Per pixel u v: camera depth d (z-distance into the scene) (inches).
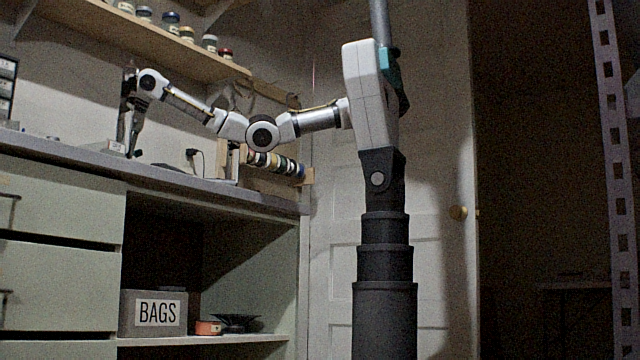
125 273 74.19
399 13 106.15
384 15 61.86
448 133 95.88
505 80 193.33
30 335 60.04
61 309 47.34
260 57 102.65
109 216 52.42
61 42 70.02
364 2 110.82
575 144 195.85
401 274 55.11
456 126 95.21
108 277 51.65
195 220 83.61
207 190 62.03
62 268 47.87
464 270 90.33
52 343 46.24
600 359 178.98
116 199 53.24
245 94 98.50
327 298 104.62
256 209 70.63
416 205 97.76
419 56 101.58
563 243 192.79
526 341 194.03
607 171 31.28
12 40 64.14
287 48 109.47
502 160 210.00
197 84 89.40
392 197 56.98
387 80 60.96
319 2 118.87
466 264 90.30
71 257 48.71
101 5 65.81
